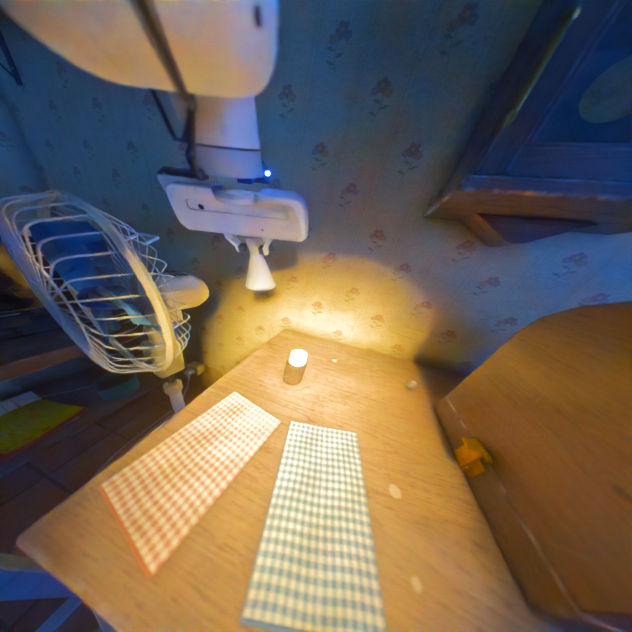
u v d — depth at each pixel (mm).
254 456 199
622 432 122
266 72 102
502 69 238
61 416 597
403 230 353
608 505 116
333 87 292
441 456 231
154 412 807
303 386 316
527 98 171
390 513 170
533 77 161
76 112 441
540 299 339
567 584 119
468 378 265
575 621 114
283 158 357
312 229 403
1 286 449
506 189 198
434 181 308
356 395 315
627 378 129
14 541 440
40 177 577
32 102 464
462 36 236
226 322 631
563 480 139
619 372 133
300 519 155
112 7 77
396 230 356
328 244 407
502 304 360
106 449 648
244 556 134
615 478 118
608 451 124
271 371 342
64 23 84
